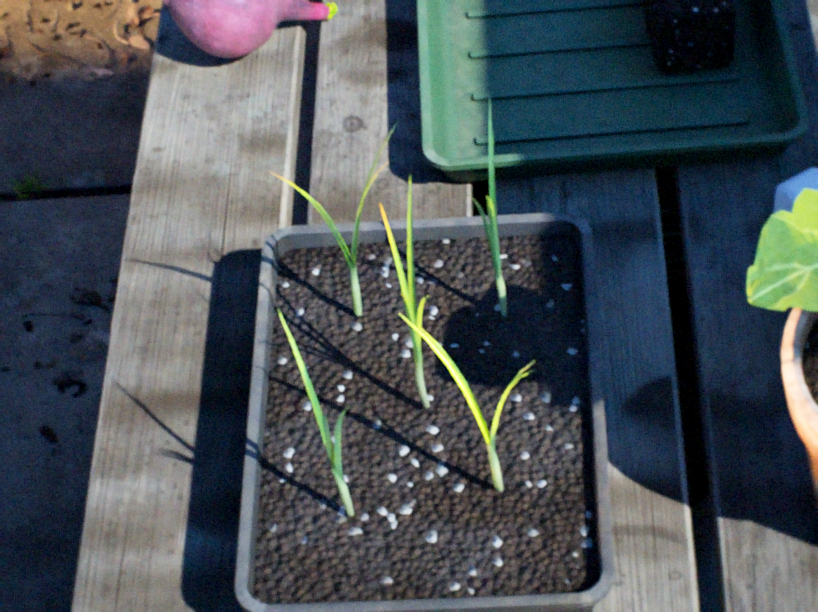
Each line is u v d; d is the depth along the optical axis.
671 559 0.862
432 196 1.027
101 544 0.896
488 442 0.814
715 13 1.033
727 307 0.957
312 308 0.929
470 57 1.092
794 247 0.691
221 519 0.900
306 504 0.851
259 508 0.852
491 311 0.916
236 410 0.942
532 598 0.798
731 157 1.011
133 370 0.968
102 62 2.053
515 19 1.112
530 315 0.912
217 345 0.971
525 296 0.921
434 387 0.891
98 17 2.104
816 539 0.860
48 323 1.811
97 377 1.760
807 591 0.844
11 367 1.778
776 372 0.927
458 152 1.044
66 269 1.855
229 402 0.946
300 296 0.935
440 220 0.947
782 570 0.852
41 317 1.817
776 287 0.682
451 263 0.938
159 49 1.130
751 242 0.984
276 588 0.824
